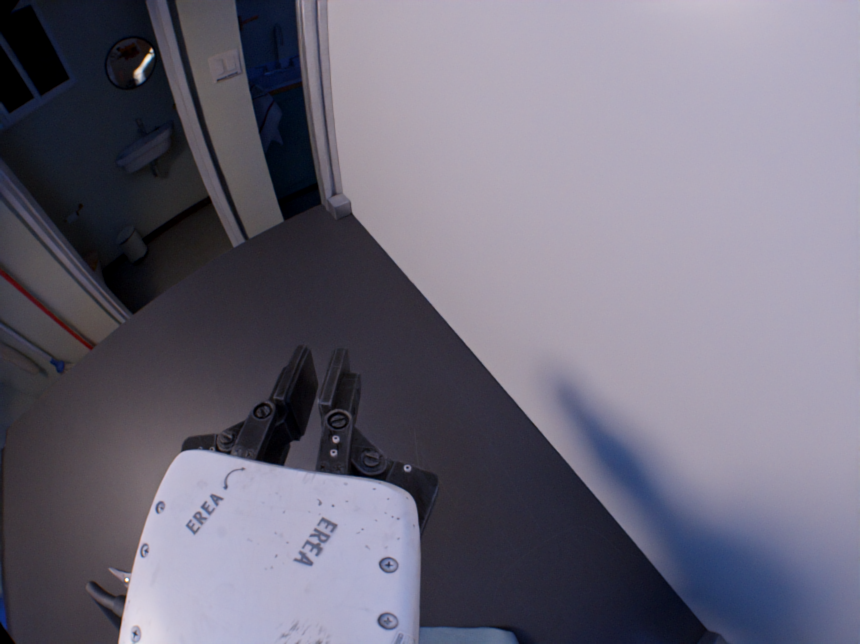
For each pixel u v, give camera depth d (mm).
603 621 258
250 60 1335
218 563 54
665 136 121
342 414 125
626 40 99
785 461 110
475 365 467
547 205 228
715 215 119
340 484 90
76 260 646
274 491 81
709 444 178
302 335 467
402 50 240
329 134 480
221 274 516
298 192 1994
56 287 593
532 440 413
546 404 374
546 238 248
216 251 1714
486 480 380
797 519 96
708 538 194
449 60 209
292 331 469
